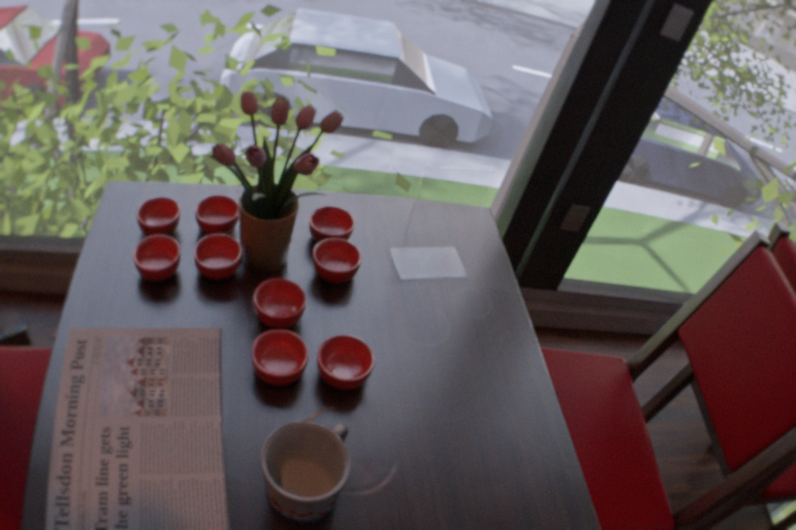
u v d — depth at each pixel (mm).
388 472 660
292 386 693
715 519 1267
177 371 643
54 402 559
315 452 611
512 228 1684
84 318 645
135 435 570
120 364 619
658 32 1257
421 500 649
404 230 948
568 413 1142
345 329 777
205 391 639
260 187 693
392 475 659
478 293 903
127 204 795
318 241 848
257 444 627
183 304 715
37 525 463
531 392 806
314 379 710
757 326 996
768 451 915
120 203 792
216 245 774
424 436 707
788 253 1083
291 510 550
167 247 742
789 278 1080
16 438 727
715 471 1813
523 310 910
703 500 1021
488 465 708
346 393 712
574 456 756
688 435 1883
